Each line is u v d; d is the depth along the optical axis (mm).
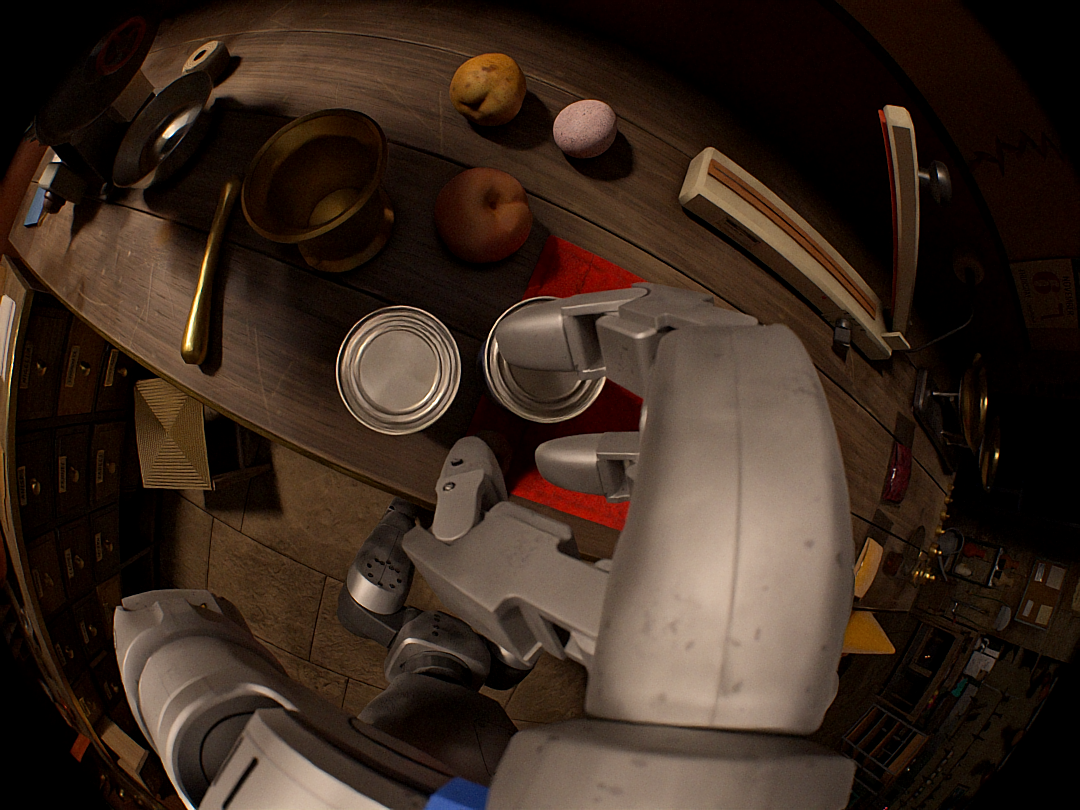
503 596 72
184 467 694
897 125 139
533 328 134
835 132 335
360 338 222
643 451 63
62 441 375
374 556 533
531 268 353
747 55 297
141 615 59
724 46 301
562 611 66
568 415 249
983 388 394
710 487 50
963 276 341
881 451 486
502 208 279
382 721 263
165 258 264
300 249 298
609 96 359
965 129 150
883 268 476
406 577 539
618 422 374
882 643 668
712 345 72
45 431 304
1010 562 1236
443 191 273
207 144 261
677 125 379
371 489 1143
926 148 237
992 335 401
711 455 53
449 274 338
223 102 256
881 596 531
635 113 367
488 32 323
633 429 377
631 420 376
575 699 1335
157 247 259
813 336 433
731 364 65
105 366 521
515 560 79
